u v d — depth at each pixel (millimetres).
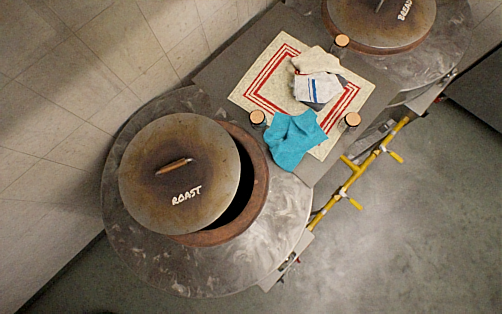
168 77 1160
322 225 1767
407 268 1664
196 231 913
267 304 1648
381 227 1743
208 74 1125
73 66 793
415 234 1719
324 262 1700
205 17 1072
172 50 1062
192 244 927
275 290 1668
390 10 1111
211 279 894
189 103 1094
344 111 1036
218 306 1660
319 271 1686
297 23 1177
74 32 726
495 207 1740
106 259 1779
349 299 1631
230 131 1010
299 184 971
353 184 1834
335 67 1046
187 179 946
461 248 1680
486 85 1603
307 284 1668
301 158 986
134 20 839
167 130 1011
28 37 652
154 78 1097
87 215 1464
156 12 880
